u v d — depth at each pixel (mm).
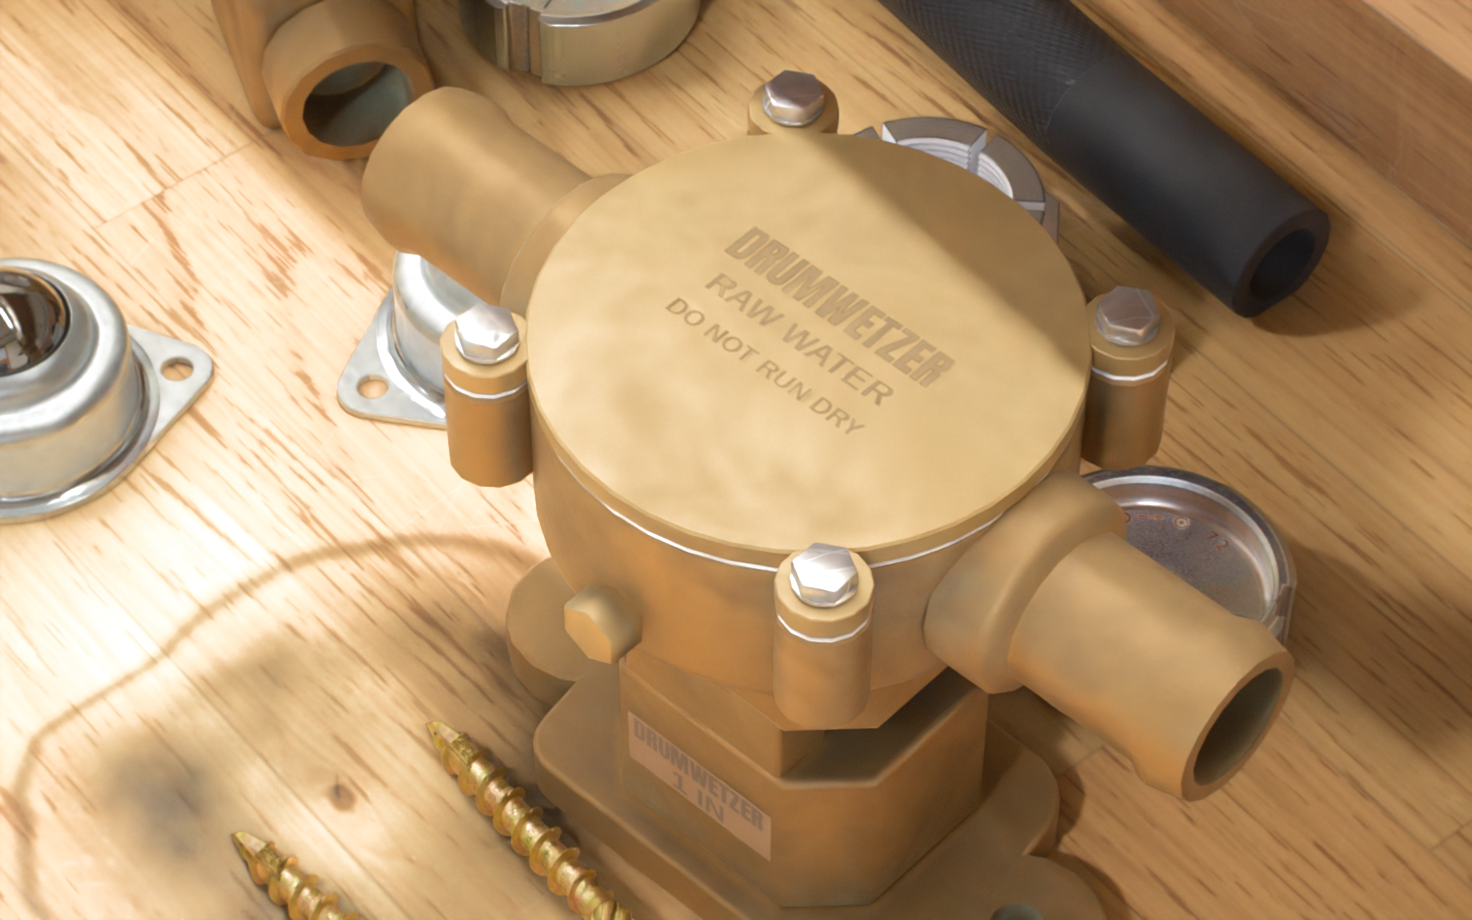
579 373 595
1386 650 709
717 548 577
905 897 665
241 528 724
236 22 772
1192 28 803
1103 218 772
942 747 649
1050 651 583
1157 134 755
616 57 788
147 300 758
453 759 688
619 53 787
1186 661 573
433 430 739
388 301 755
